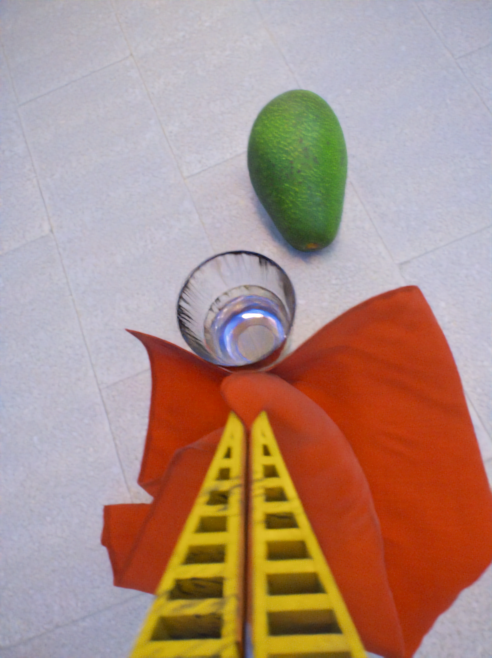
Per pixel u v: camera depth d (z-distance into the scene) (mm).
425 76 295
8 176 324
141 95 325
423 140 284
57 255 301
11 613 246
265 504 133
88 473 260
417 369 230
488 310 251
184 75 324
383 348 232
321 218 243
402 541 217
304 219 243
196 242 288
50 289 295
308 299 268
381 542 215
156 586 224
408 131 287
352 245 273
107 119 324
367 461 233
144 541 225
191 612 109
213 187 297
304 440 185
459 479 214
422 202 273
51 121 331
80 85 336
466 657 212
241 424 164
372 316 222
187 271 284
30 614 245
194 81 321
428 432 225
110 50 340
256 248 281
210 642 103
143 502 251
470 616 216
